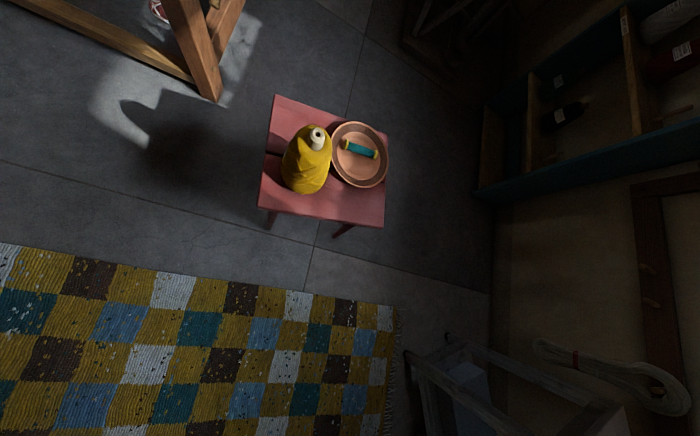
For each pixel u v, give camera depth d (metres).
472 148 1.504
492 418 0.637
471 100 1.572
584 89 1.199
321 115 0.568
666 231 0.822
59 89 0.712
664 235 0.810
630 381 0.808
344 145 0.567
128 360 0.685
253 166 0.919
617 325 0.872
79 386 0.637
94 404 0.644
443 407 0.913
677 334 0.731
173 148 0.815
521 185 1.204
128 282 0.709
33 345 0.613
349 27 1.221
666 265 0.782
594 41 1.060
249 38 0.986
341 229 0.840
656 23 0.857
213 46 0.757
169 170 0.800
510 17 1.863
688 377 0.706
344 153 0.574
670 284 0.767
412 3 1.385
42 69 0.702
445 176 1.363
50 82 0.706
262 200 0.482
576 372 0.943
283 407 0.836
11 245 0.622
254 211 0.896
